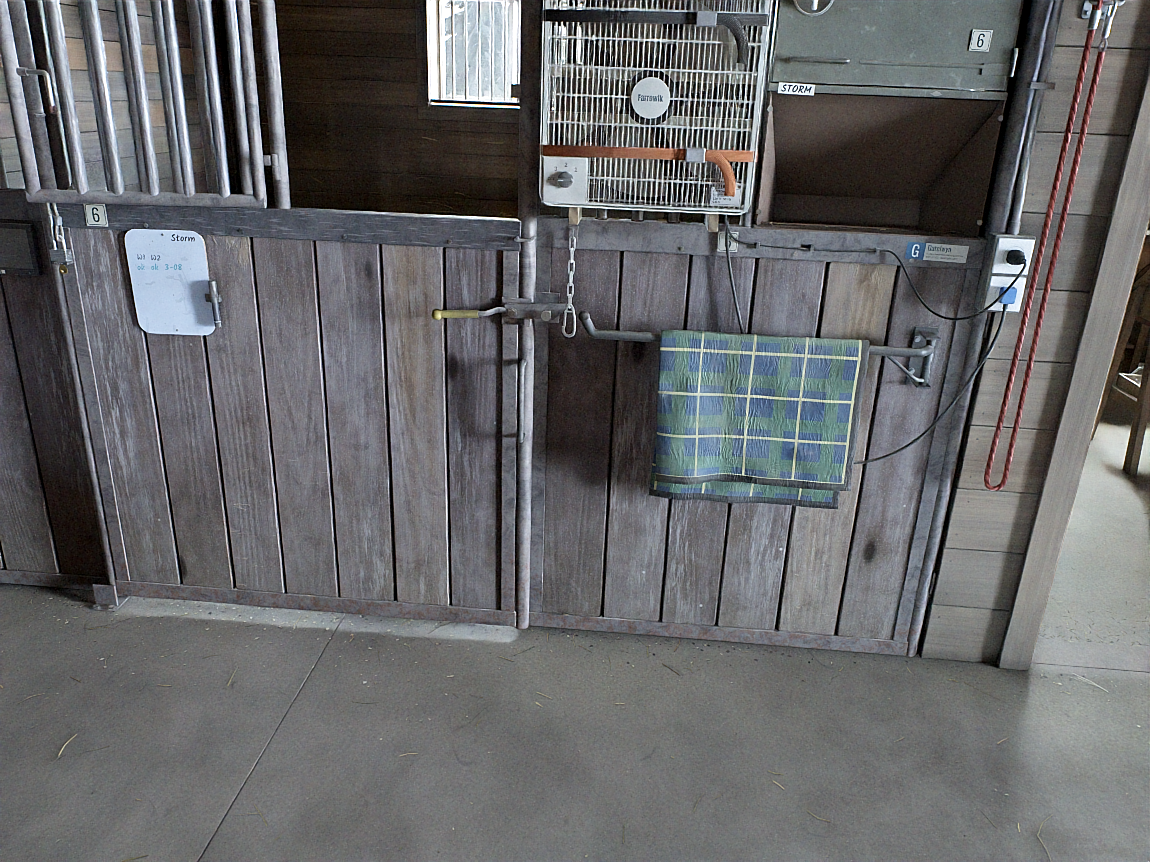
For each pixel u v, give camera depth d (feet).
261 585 8.693
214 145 6.969
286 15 17.806
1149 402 12.795
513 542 8.258
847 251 7.211
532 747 7.214
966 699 8.003
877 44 6.672
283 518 8.398
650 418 7.931
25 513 8.860
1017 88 6.728
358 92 18.224
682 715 7.652
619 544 8.418
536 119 6.916
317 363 7.796
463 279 7.411
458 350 7.642
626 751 7.211
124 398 8.077
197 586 8.756
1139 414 12.871
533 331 7.553
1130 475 13.035
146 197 7.037
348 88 18.212
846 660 8.489
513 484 8.040
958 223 7.349
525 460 7.946
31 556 9.043
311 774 6.844
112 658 8.096
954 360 7.488
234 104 7.070
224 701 7.600
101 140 7.261
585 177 6.840
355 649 8.361
